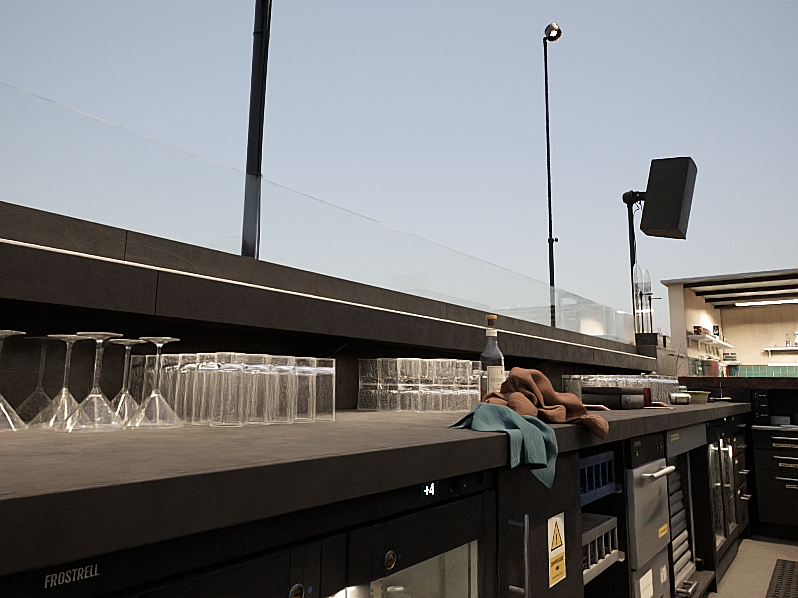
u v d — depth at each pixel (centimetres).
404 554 90.8
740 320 1031.4
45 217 120.2
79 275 110.2
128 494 51.8
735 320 1036.1
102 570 54.7
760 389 418.9
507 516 118.3
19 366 123.9
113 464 61.8
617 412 215.2
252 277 162.2
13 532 44.5
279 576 70.8
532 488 129.0
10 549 44.2
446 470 93.3
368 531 84.5
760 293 874.4
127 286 117.5
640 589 190.9
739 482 376.0
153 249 139.0
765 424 414.2
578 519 149.7
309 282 179.9
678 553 273.9
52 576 51.2
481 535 110.1
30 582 49.8
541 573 129.1
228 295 137.1
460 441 97.4
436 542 98.0
